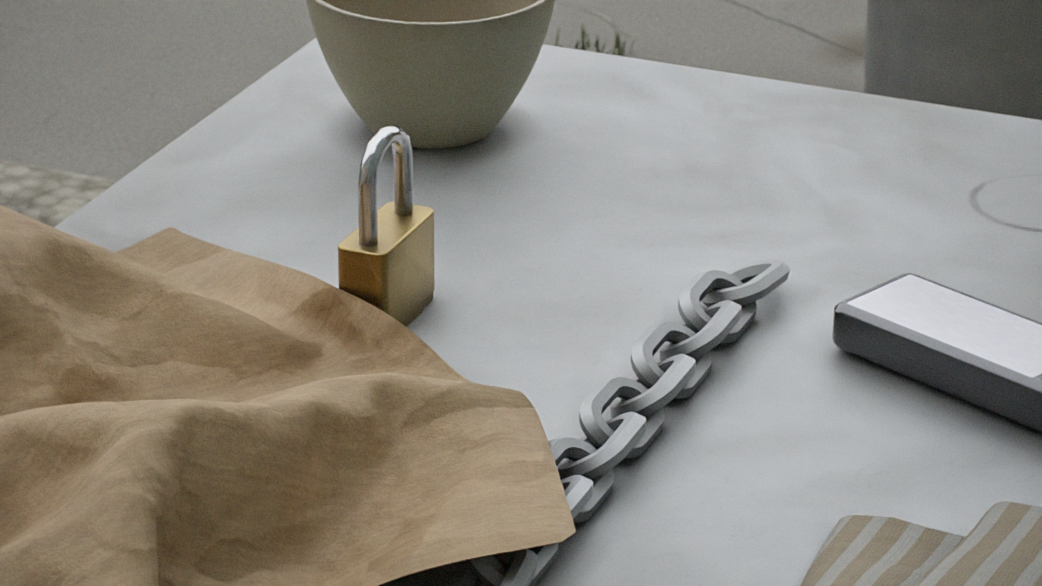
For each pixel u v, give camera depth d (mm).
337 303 1060
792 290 1108
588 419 986
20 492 920
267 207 1172
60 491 913
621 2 3604
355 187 1189
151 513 876
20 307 999
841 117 1257
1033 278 1119
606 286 1111
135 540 864
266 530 927
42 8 3572
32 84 3359
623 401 1010
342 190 1187
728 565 933
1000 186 1194
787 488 977
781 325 1083
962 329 1037
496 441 959
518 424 969
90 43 3472
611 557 937
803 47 3475
